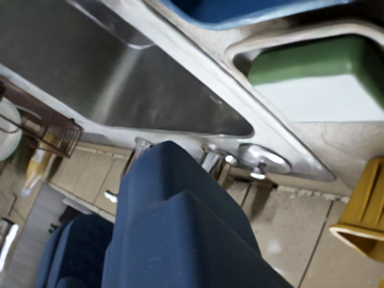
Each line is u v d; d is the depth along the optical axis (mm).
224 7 170
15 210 1366
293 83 207
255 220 556
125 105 678
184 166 64
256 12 149
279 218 527
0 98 862
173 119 544
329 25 168
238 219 70
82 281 60
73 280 55
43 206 1273
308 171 431
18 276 1218
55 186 1161
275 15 144
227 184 633
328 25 168
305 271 457
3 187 1657
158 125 567
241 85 309
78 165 1100
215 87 331
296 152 392
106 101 720
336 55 178
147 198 53
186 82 560
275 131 363
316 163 391
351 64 170
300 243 482
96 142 908
